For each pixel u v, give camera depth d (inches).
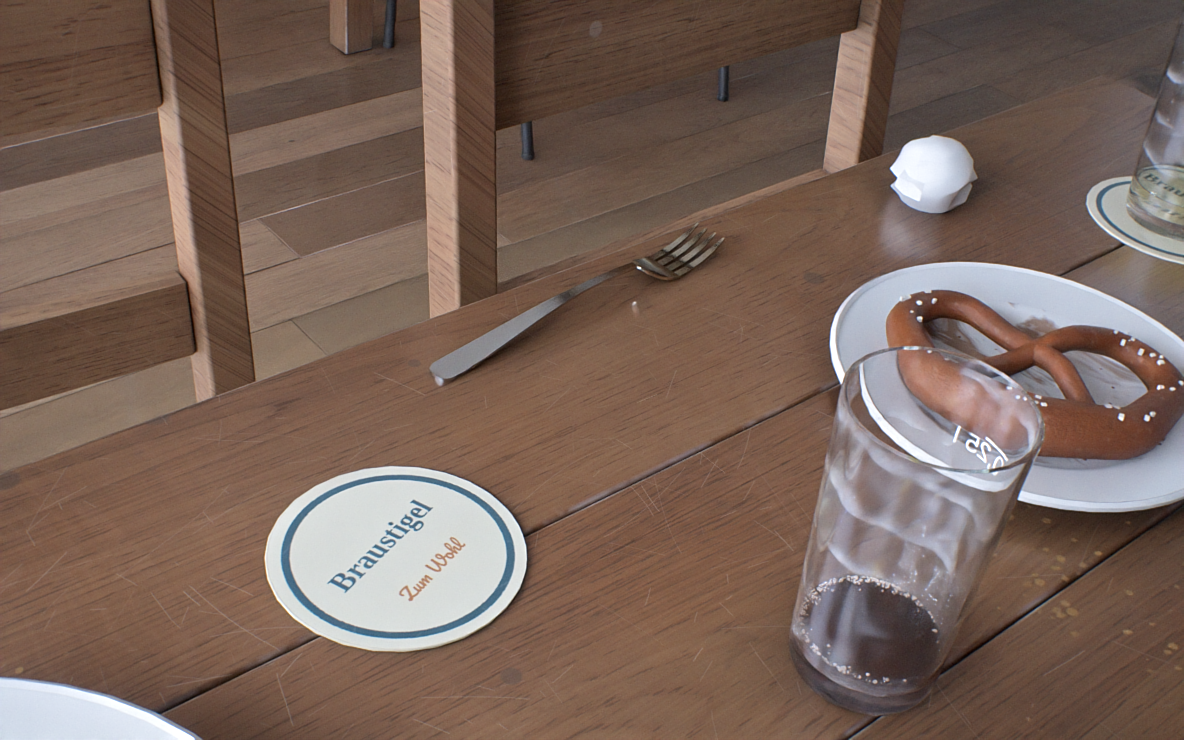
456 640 21.42
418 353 27.14
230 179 31.86
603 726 20.42
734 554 23.56
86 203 85.21
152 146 91.45
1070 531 24.87
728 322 29.04
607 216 90.08
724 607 22.56
